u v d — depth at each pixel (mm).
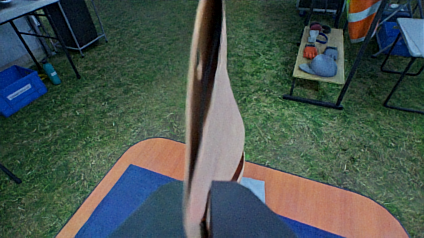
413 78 1935
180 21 3182
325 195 466
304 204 455
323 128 1586
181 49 2570
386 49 2214
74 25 2414
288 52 2379
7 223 1227
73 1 2333
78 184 1376
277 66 2175
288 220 434
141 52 2575
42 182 1402
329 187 478
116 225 445
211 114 62
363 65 2121
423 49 1407
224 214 73
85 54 2621
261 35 2708
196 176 54
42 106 1958
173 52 2529
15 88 1869
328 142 1495
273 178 501
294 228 423
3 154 1587
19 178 1409
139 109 1852
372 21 1292
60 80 2213
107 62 2453
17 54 2375
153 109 1842
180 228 67
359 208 443
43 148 1605
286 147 1485
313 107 1747
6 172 1356
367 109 1696
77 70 2367
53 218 1232
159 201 80
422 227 1092
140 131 1655
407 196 1205
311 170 1351
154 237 64
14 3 1640
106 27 3132
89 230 440
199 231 68
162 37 2796
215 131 82
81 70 2362
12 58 2342
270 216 73
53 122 1799
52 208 1274
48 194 1339
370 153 1413
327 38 2047
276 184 490
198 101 83
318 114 1689
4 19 1494
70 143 1625
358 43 2429
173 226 68
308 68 1714
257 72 2141
